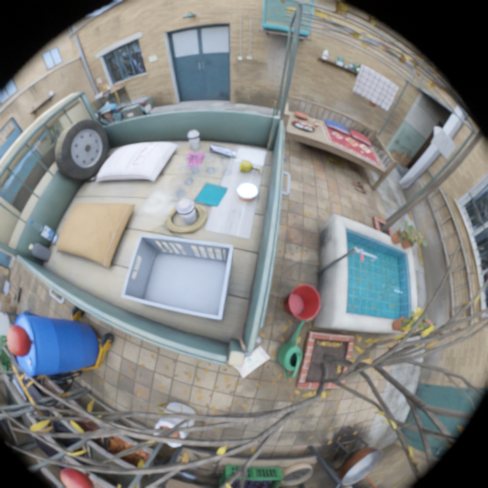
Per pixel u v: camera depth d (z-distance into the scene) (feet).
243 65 6.257
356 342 4.479
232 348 1.611
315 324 4.598
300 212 6.060
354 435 3.111
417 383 3.342
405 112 4.057
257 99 9.009
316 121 6.439
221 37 4.155
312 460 2.501
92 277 2.800
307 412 3.805
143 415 0.914
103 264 2.635
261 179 3.484
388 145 7.820
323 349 4.416
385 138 7.433
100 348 4.472
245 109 9.291
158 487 1.099
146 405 3.916
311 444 3.271
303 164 7.032
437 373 2.381
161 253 2.911
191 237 3.030
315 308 4.270
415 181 5.577
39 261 2.783
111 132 3.625
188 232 2.997
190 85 8.680
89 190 3.632
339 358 3.516
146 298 2.657
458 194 2.229
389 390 3.606
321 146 5.881
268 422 3.774
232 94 8.929
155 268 2.824
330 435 3.322
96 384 3.999
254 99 9.063
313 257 5.472
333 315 3.772
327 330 4.685
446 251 3.550
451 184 2.572
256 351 4.480
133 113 6.299
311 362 4.311
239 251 2.934
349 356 4.149
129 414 0.842
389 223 5.161
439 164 3.047
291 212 6.059
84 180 3.680
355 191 6.596
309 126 5.702
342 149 5.549
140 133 3.799
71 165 2.711
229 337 2.491
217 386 4.231
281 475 2.091
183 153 3.860
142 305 2.644
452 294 2.887
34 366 1.579
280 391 4.128
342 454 2.794
